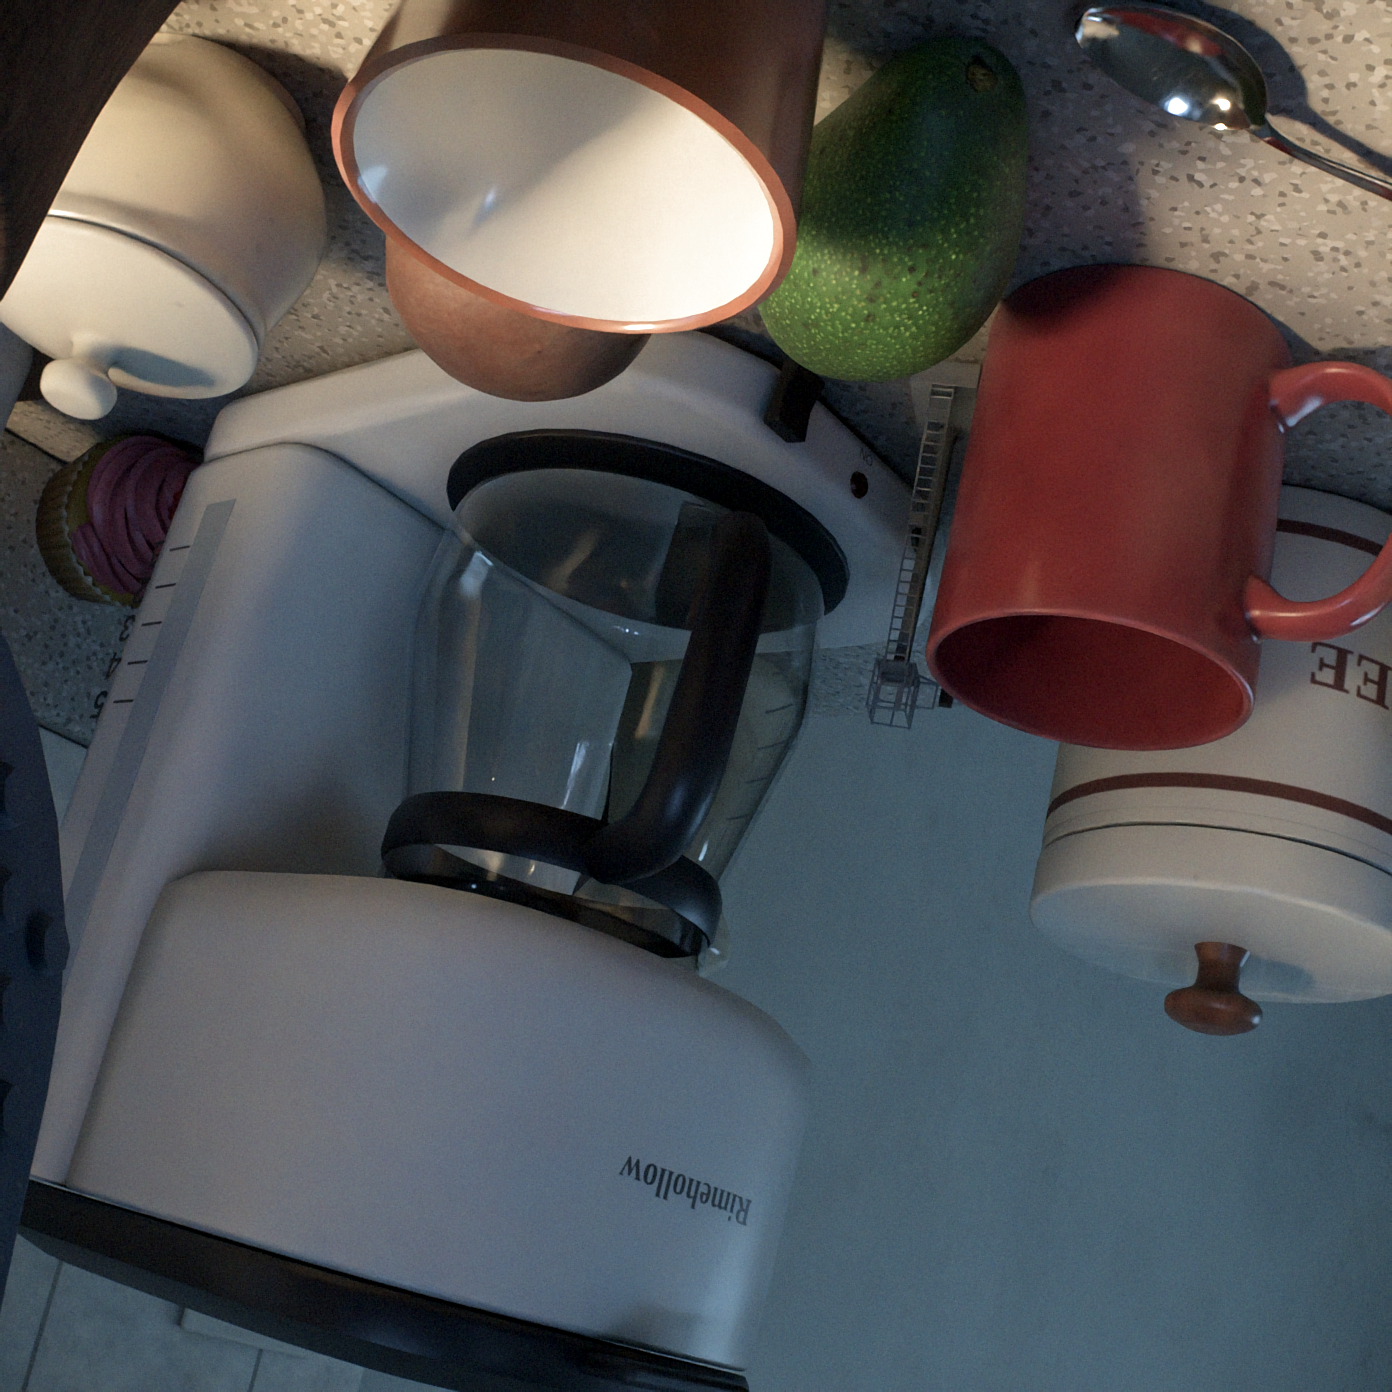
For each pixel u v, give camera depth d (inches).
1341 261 16.00
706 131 13.32
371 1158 16.28
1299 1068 59.94
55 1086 19.32
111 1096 18.60
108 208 15.58
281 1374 29.82
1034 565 15.90
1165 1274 52.47
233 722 20.84
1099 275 16.92
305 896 18.01
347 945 17.27
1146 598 15.55
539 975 17.04
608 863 18.40
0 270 7.60
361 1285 15.87
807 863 41.50
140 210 15.70
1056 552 15.85
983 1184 45.79
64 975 20.08
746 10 10.94
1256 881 18.09
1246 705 16.46
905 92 13.91
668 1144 17.58
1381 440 18.57
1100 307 16.75
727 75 10.67
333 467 22.12
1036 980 48.15
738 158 12.99
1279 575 19.36
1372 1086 64.59
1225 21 13.59
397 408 20.87
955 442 20.08
